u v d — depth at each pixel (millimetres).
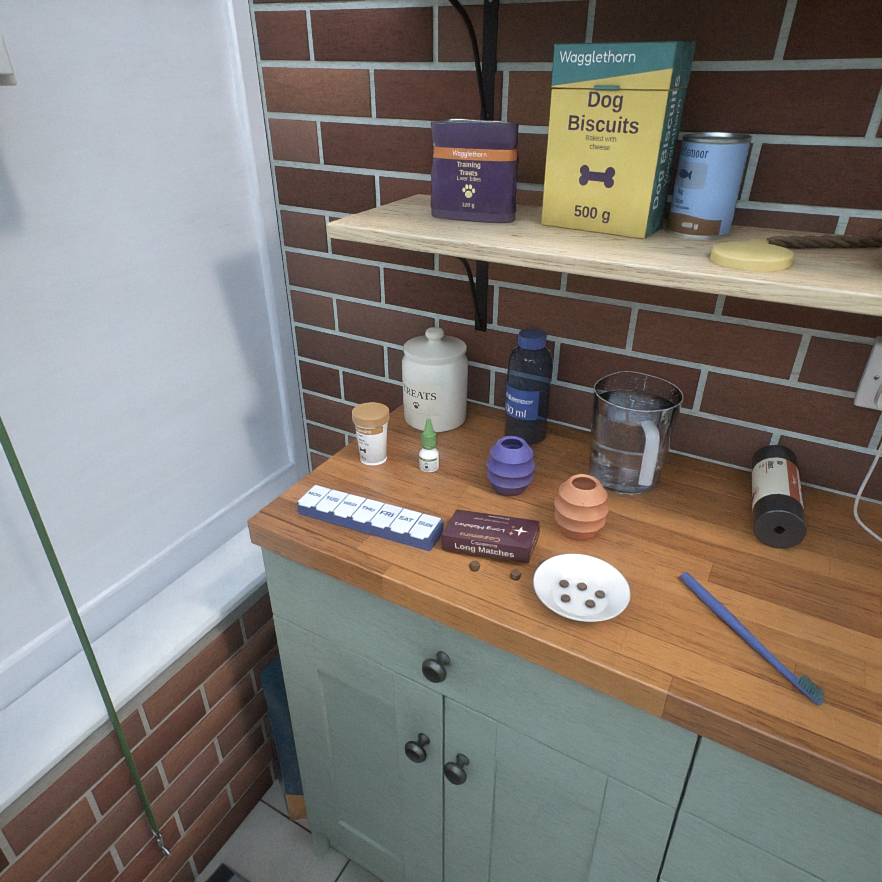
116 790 1091
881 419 878
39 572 1013
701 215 781
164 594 1201
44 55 844
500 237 813
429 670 810
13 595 987
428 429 968
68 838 1030
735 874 744
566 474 990
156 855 1222
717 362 944
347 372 1321
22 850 963
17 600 994
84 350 983
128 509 1125
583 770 797
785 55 758
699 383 976
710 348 940
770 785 662
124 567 1149
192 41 1014
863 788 591
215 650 1215
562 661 710
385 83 1008
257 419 1347
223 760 1333
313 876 1355
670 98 731
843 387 879
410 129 1020
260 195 1182
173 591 1207
